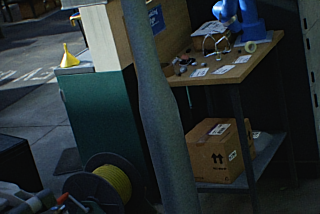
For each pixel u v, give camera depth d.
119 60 3.475
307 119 3.544
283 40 3.395
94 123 3.742
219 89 3.689
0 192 1.732
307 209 3.425
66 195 3.419
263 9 3.364
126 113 3.612
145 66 2.409
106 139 3.758
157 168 2.572
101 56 3.508
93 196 3.466
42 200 1.691
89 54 3.844
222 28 3.231
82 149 3.872
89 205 3.439
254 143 3.405
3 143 4.132
